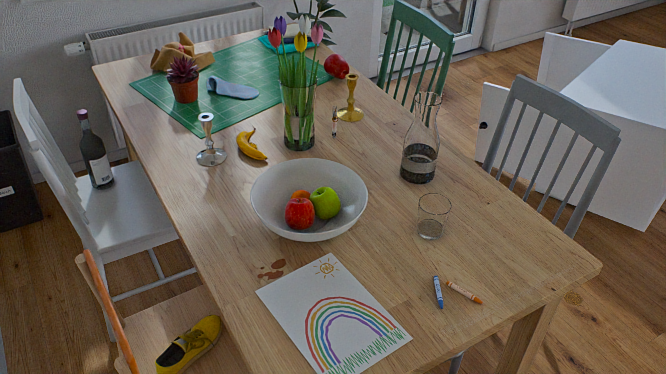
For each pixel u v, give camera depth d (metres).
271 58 2.102
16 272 2.233
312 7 2.905
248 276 1.278
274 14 2.814
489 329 1.180
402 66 2.291
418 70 3.605
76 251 2.327
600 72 2.562
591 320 2.105
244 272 1.287
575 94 2.403
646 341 2.037
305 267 1.300
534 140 2.573
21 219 2.410
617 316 2.121
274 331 1.164
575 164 2.471
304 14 2.732
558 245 1.373
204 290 1.523
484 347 2.004
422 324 1.184
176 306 1.479
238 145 1.634
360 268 1.303
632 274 2.287
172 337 1.405
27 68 2.356
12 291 2.159
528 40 3.961
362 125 1.768
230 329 1.166
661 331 2.072
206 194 1.496
